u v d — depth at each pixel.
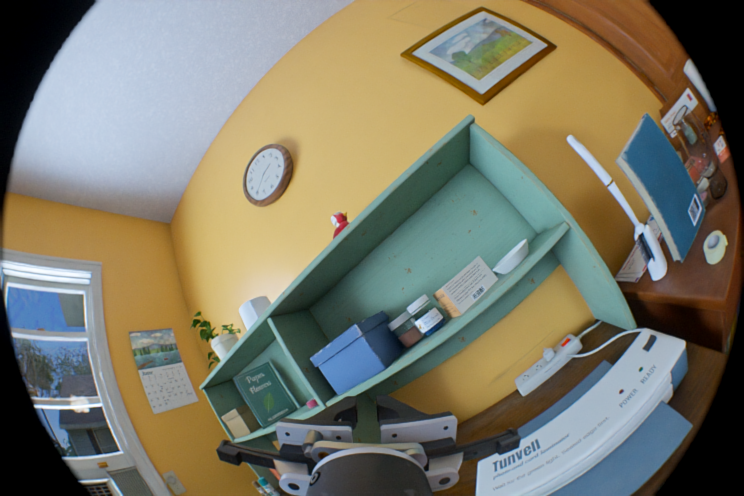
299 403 0.655
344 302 0.618
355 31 0.778
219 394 0.704
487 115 0.538
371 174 0.664
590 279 0.312
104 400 0.328
